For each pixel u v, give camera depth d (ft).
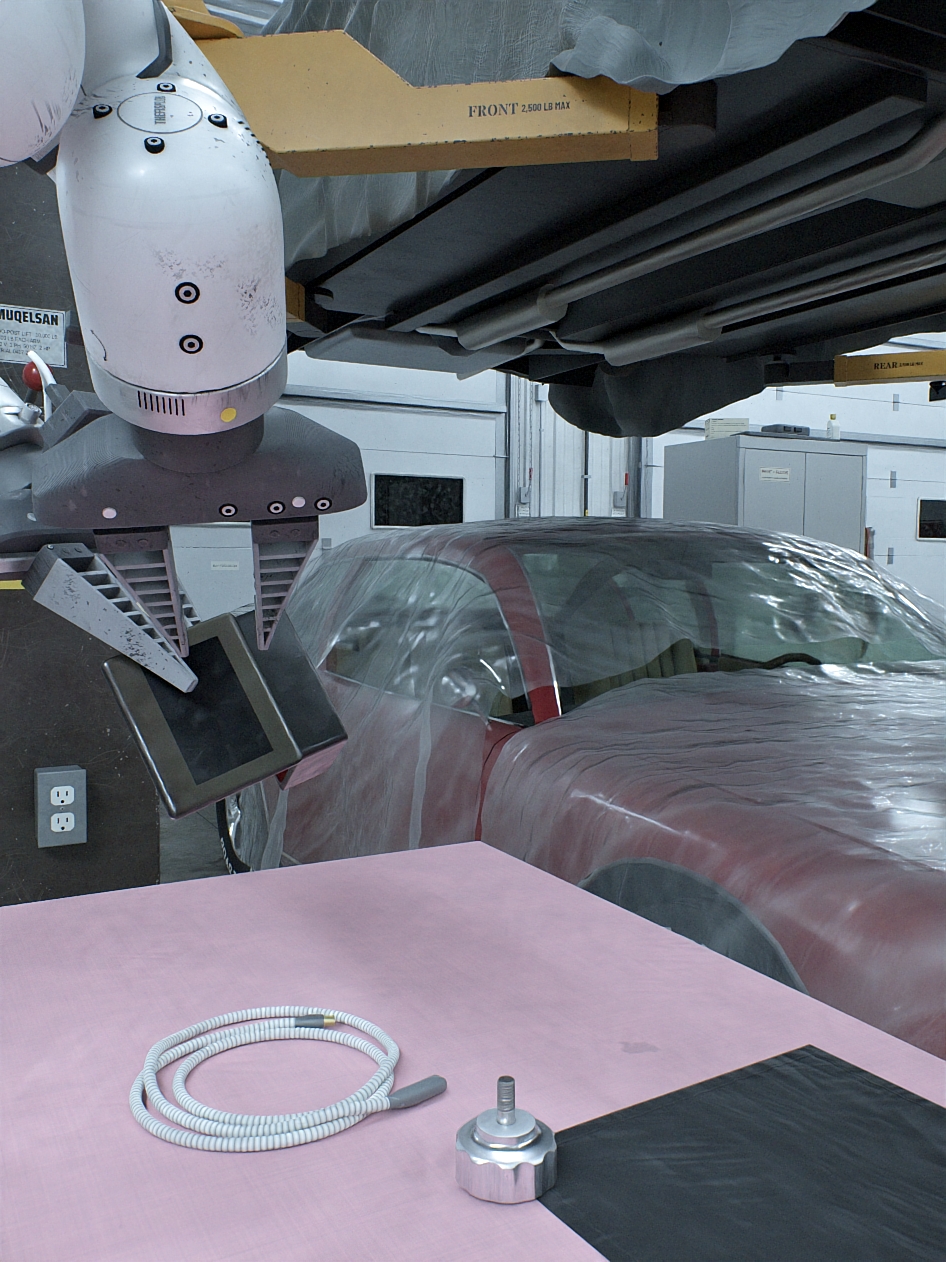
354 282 9.977
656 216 7.624
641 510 24.637
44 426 2.045
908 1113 2.132
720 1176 1.905
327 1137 2.023
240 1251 1.698
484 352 14.546
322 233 8.699
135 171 1.163
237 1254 1.691
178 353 1.296
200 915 3.266
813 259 9.169
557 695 7.676
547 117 5.308
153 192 1.167
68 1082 2.235
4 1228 1.760
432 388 22.117
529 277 9.248
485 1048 2.389
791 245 9.148
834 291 9.407
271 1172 1.910
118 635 1.981
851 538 18.567
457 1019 2.537
